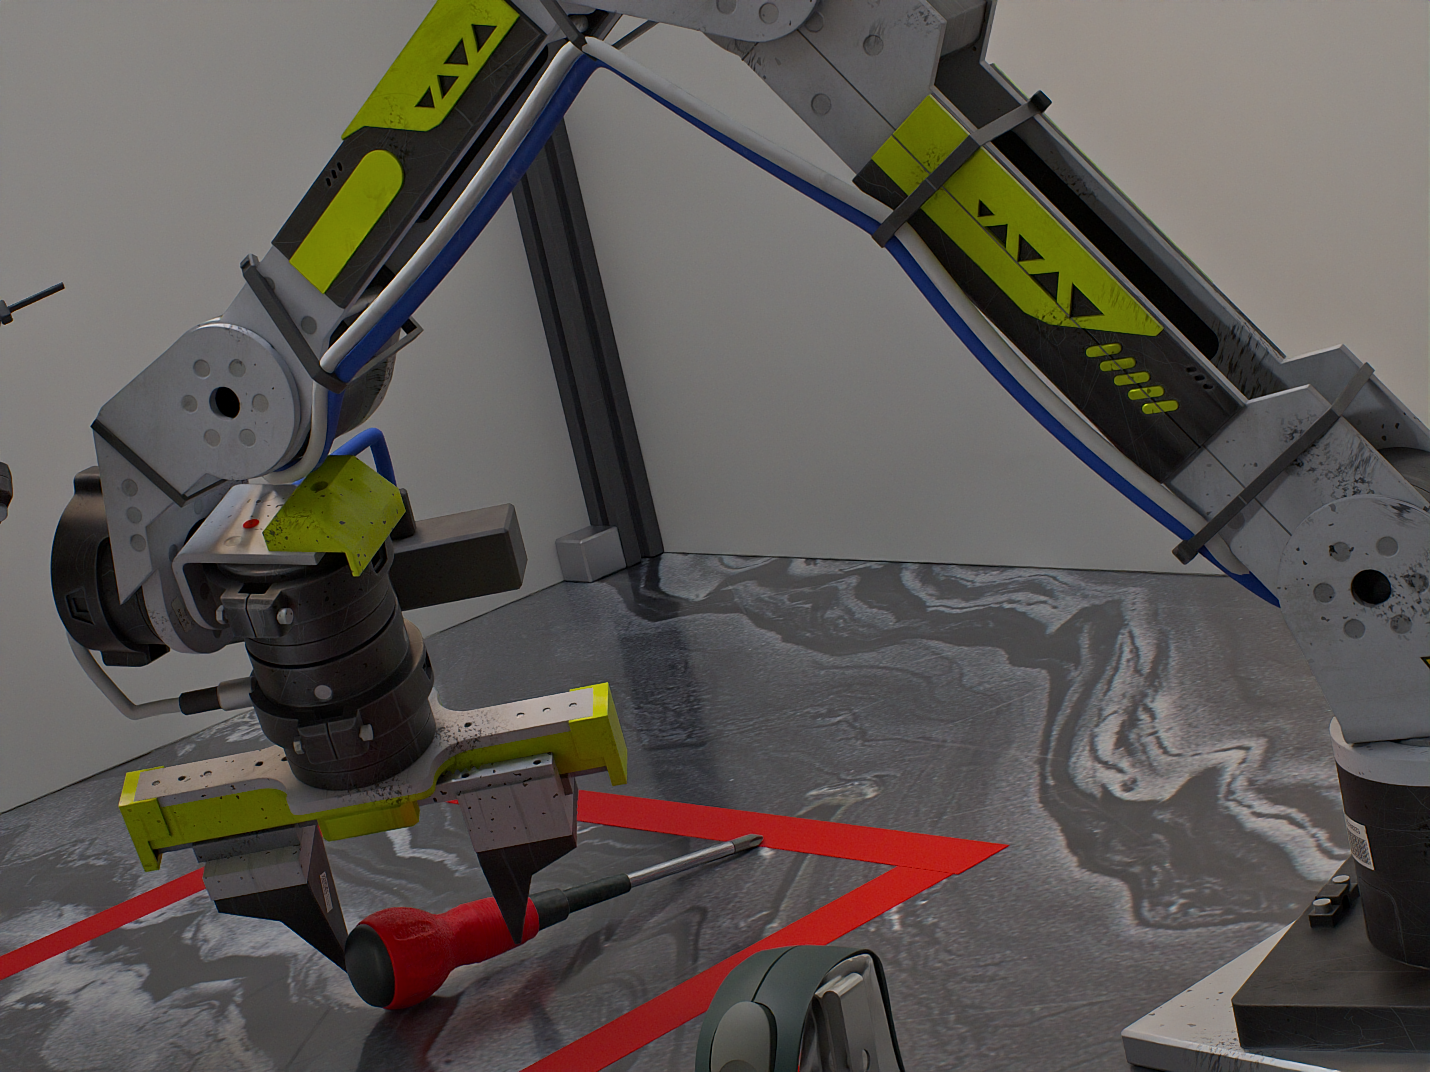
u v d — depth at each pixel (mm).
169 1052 1157
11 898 1409
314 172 1681
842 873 1185
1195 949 1030
